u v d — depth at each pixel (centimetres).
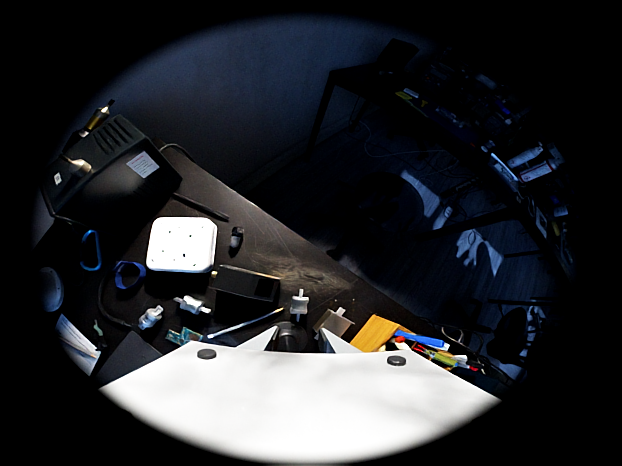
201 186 34.1
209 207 33.3
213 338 27.3
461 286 121.8
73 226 24.7
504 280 132.9
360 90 57.9
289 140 104.8
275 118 76.0
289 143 108.2
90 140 17.7
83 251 25.1
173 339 25.8
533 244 158.7
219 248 31.7
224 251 31.7
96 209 20.7
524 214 54.7
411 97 57.9
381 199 68.8
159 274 28.6
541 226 54.5
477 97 42.6
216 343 27.2
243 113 59.2
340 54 58.5
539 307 136.6
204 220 28.9
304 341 29.0
